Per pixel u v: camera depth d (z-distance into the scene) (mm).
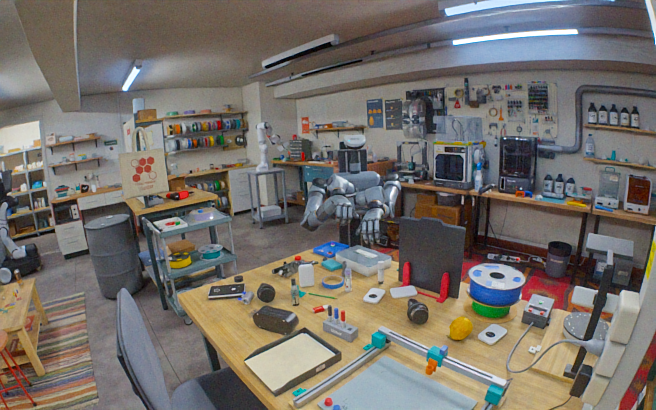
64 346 1793
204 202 2585
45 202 4849
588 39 1812
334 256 1581
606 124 2113
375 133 4455
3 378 1195
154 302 2569
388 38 2913
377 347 827
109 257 2482
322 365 788
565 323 763
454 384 676
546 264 2588
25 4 739
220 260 2317
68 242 3514
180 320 2303
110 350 1852
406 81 3866
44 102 3402
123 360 589
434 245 1117
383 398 658
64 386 1397
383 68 3539
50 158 3617
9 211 4237
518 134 2927
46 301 2415
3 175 2676
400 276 1258
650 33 1233
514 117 2918
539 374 649
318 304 1144
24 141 4471
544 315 825
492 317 937
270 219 4682
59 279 2933
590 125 2209
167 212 2381
